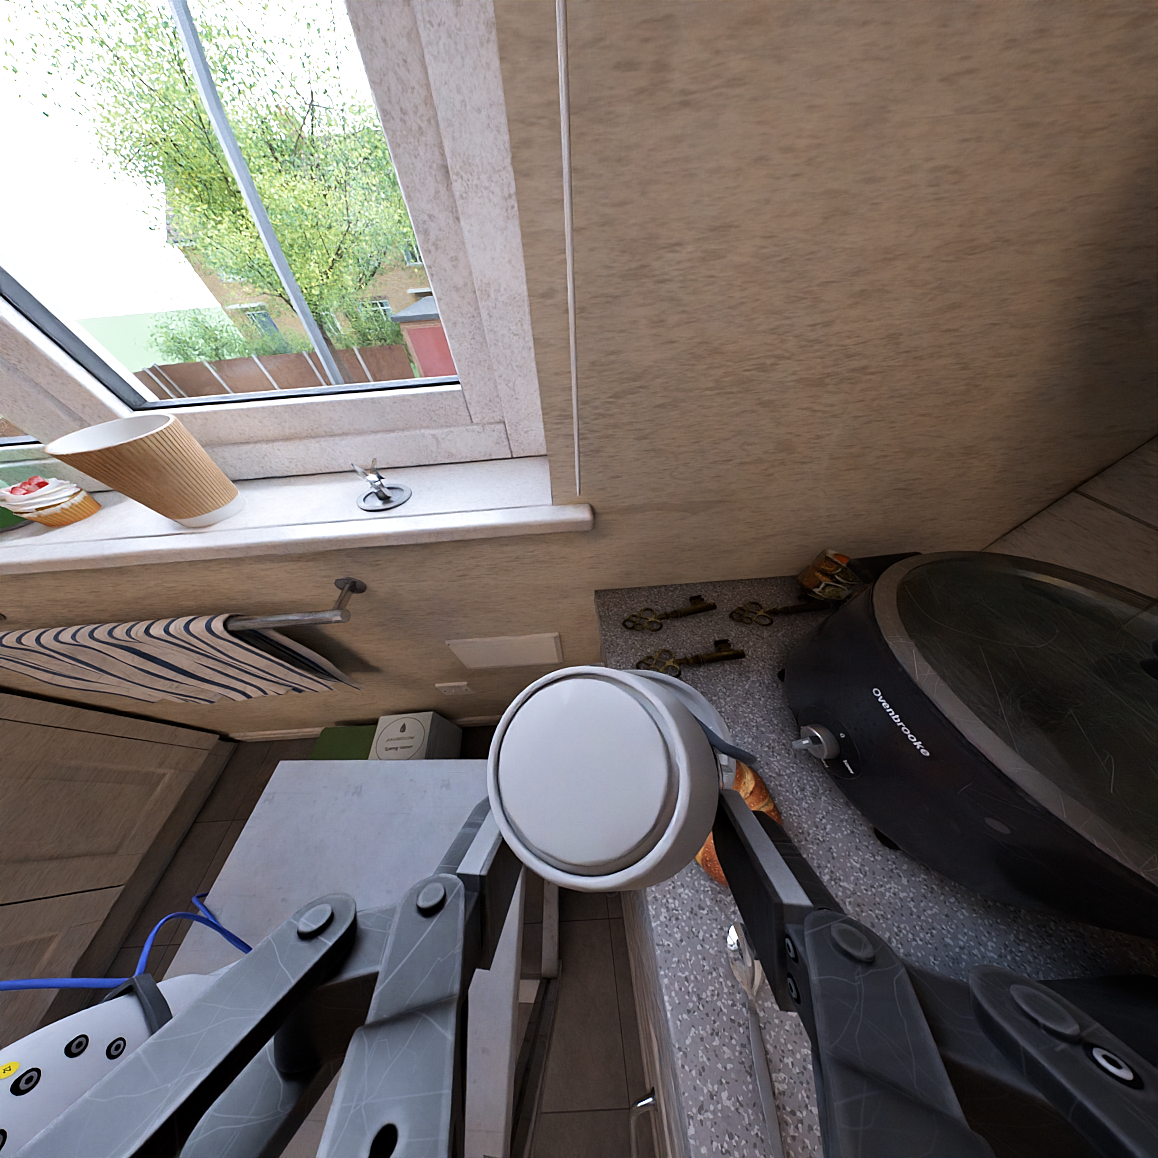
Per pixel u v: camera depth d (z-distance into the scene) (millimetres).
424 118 238
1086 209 203
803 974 53
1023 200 198
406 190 264
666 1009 242
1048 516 419
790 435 320
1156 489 342
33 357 342
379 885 400
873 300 235
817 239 207
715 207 194
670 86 160
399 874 406
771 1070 221
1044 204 200
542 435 430
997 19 151
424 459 450
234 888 407
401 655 699
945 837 234
